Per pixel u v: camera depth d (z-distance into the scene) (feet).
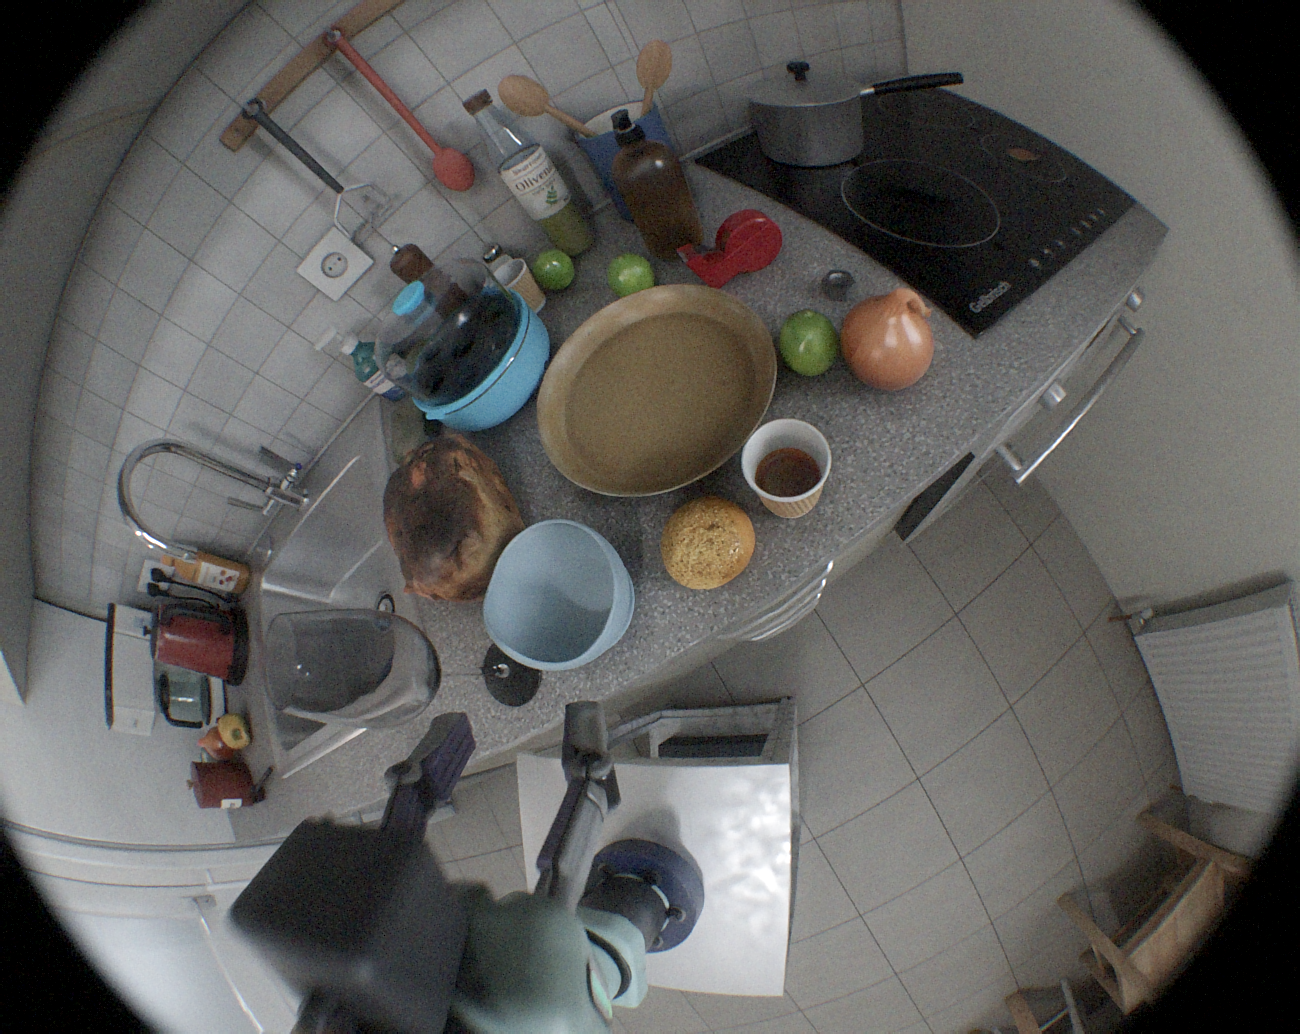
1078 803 1.921
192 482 1.667
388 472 1.772
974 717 2.763
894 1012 1.705
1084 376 1.926
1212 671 0.913
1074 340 0.840
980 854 2.234
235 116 0.603
